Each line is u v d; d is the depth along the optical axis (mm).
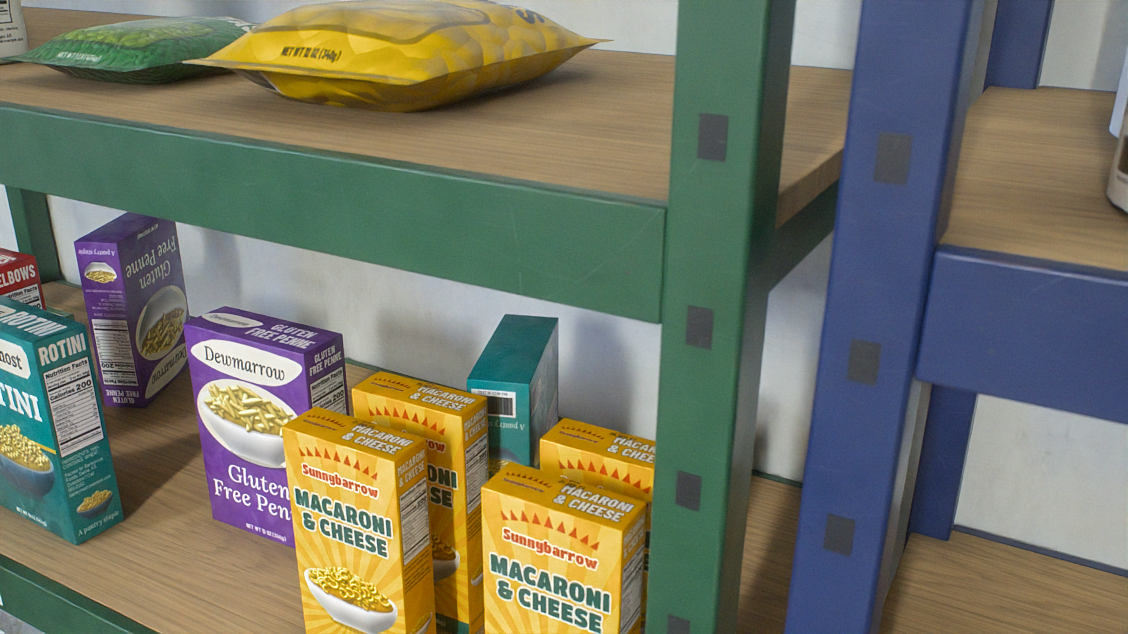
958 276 329
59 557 779
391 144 476
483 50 564
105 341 991
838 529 382
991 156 470
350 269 1104
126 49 620
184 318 1098
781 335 870
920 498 815
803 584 399
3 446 803
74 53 632
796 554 396
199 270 1235
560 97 611
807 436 891
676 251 376
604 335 964
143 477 893
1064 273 312
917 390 371
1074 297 313
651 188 403
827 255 825
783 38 348
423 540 620
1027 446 796
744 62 338
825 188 467
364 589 628
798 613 405
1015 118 567
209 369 766
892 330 344
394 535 596
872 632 401
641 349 948
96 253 953
